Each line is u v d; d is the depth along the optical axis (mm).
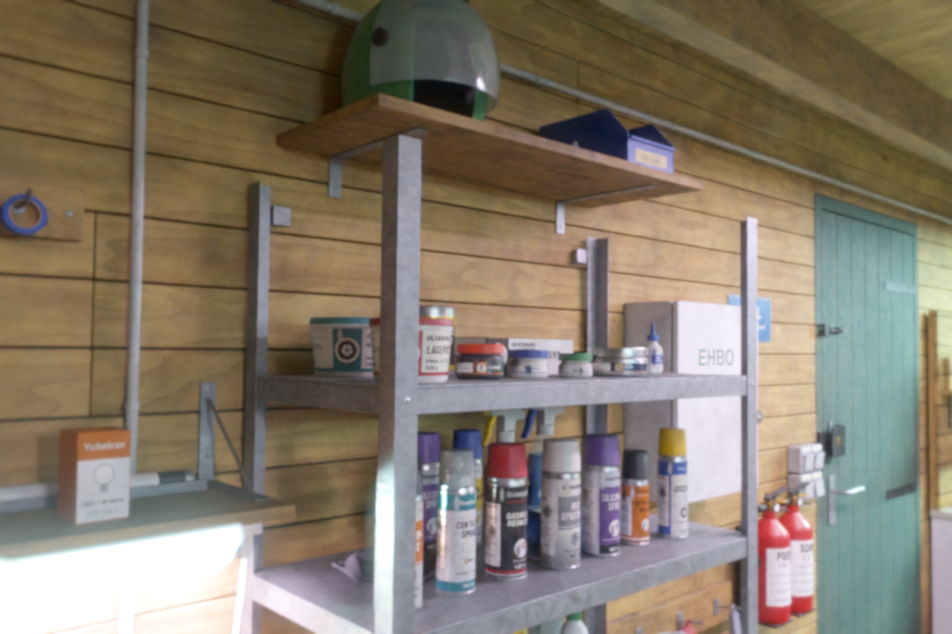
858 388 2774
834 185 2677
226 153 1223
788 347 2435
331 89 1353
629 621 1838
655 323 1817
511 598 1090
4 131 1021
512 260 1651
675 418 1769
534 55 1696
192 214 1186
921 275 3206
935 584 3161
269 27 1276
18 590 895
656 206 1983
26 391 1031
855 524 2734
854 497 2733
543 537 1251
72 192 1057
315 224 1327
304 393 1091
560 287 1736
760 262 2330
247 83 1249
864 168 2848
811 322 2543
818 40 1850
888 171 2997
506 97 1635
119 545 954
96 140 1097
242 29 1245
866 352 2827
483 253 1584
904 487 3031
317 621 1046
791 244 2461
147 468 1134
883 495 2902
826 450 2596
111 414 1103
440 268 1508
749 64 1711
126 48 1126
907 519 3053
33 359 1037
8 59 1026
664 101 2016
